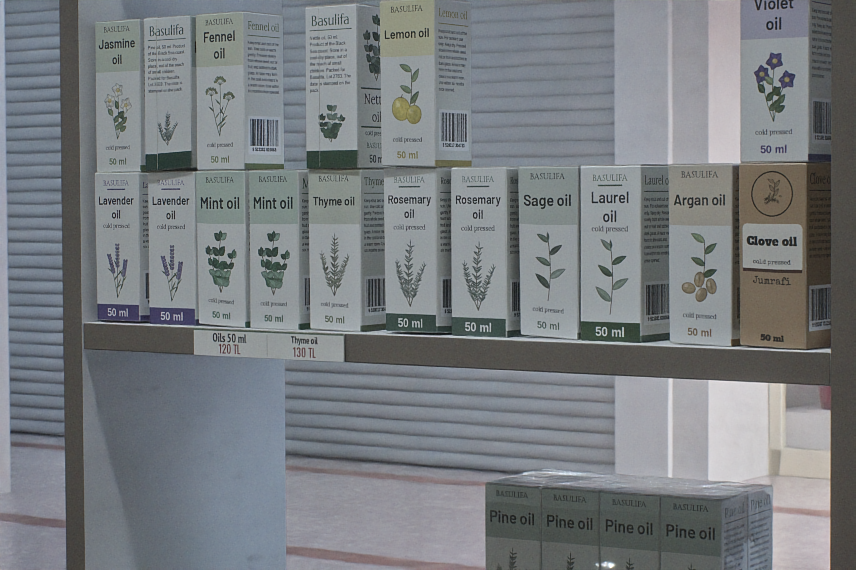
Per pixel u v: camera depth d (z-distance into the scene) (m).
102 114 1.439
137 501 1.492
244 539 1.587
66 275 1.450
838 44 1.125
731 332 1.179
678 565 1.304
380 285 1.340
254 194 1.364
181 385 1.527
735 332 1.182
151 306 1.421
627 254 1.218
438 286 1.286
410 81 1.287
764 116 1.161
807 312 1.151
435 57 1.278
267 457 1.607
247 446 1.588
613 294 1.224
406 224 1.296
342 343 1.317
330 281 1.335
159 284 1.417
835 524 1.137
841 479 1.134
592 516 1.332
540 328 1.257
